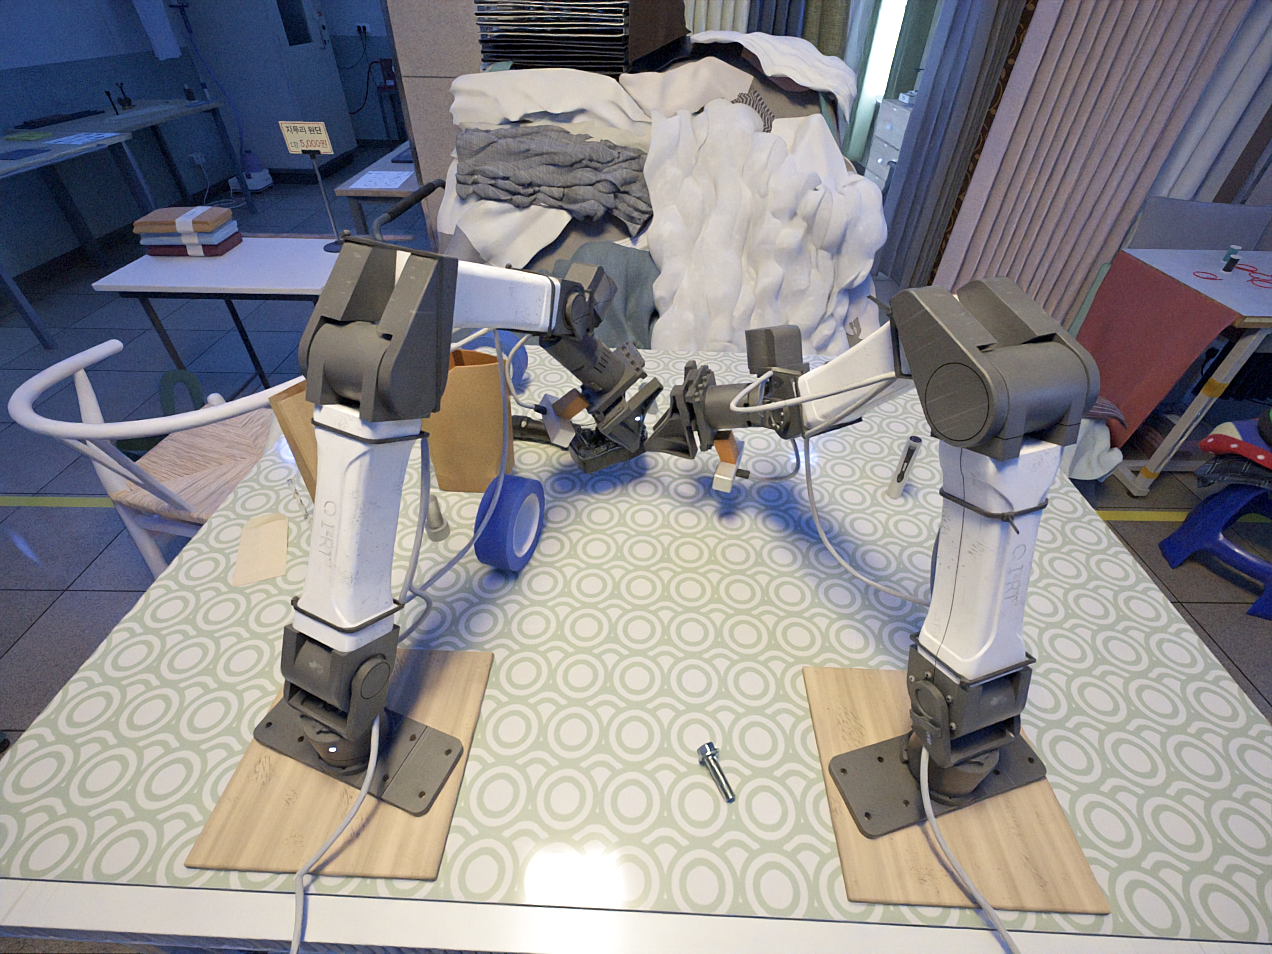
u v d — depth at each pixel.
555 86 1.538
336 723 0.503
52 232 3.664
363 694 0.487
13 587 1.808
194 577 0.732
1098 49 1.896
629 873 0.496
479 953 0.467
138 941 0.488
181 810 0.527
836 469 0.922
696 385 0.713
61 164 3.716
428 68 1.922
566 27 1.572
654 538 0.799
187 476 1.519
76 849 0.502
